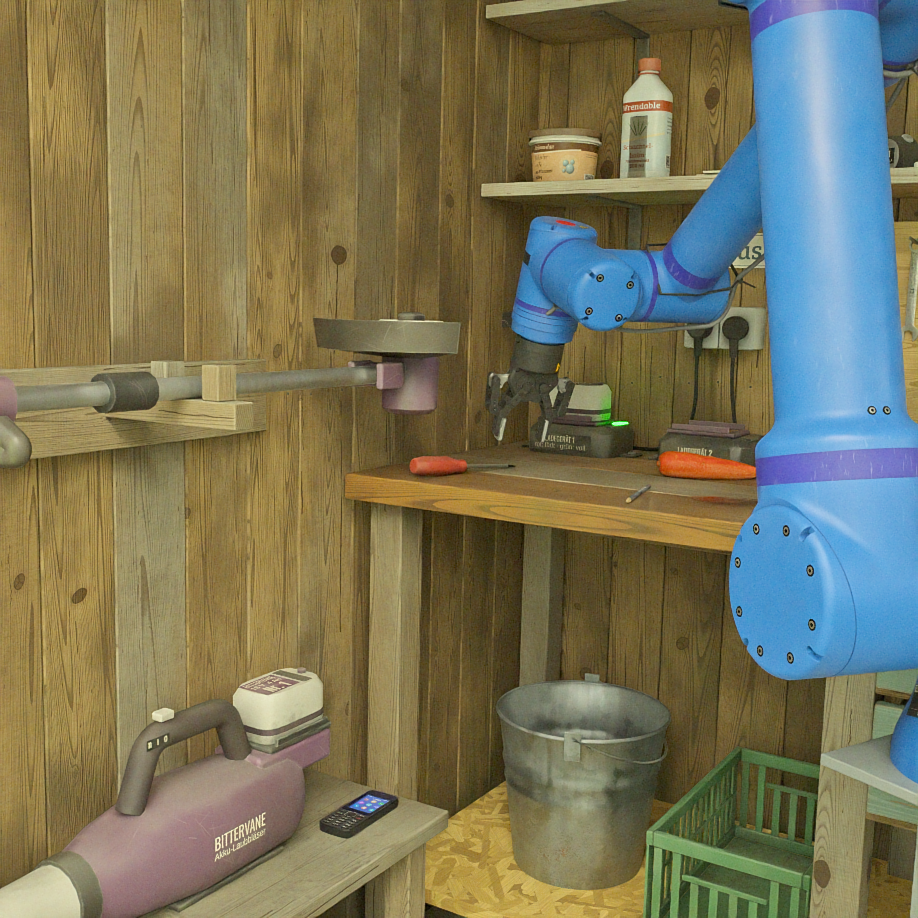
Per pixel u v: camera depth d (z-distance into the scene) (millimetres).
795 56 1049
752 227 1454
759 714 2102
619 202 2032
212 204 1510
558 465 1910
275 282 1628
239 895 1343
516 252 2192
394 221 1853
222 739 1401
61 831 1396
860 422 1008
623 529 1528
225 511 1585
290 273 1653
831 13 1040
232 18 1510
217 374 1260
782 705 2077
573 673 2301
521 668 2271
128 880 1228
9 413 1075
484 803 2161
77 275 1339
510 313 1800
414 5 1844
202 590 1562
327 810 1571
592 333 2203
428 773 2099
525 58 2153
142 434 1417
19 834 1344
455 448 2073
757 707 2102
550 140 2008
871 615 978
